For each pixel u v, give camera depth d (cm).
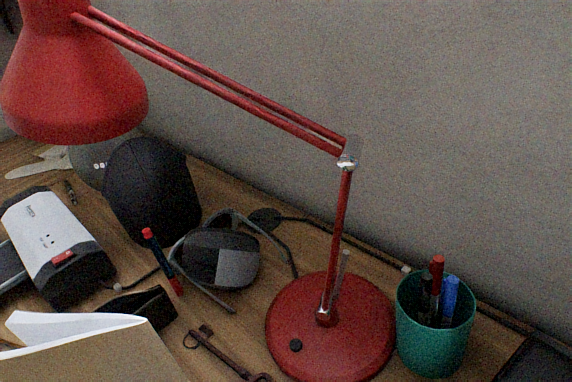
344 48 43.5
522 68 31.4
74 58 31.8
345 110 48.7
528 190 36.7
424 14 34.8
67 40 31.3
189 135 90.7
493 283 46.3
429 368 40.9
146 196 61.8
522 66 31.3
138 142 66.7
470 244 45.6
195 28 63.8
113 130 35.0
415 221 50.4
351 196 57.5
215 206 75.5
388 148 46.9
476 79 34.6
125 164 63.4
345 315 48.1
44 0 29.1
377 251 58.0
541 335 35.1
